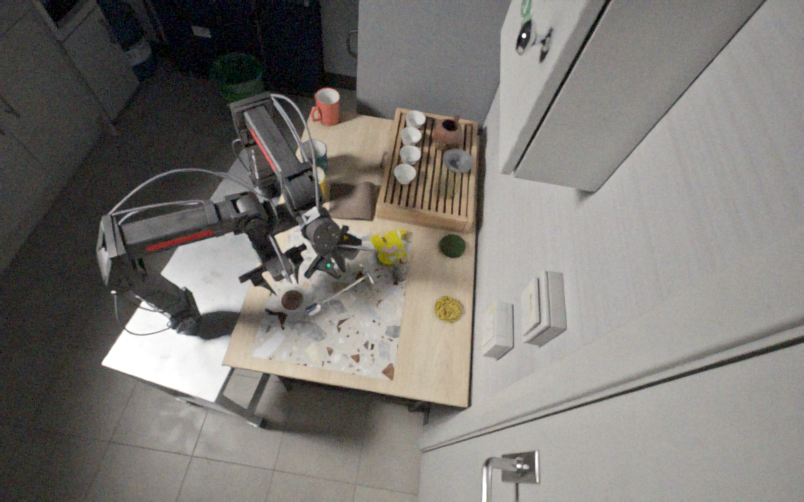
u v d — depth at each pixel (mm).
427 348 997
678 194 379
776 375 262
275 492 1422
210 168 2096
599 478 426
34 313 1651
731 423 287
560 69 393
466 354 998
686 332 323
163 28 2171
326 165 1205
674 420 339
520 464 606
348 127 1344
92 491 1375
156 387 1245
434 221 1143
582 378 466
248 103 881
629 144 457
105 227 697
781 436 252
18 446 1420
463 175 1212
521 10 561
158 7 2071
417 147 1250
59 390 1519
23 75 1586
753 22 327
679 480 323
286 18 2021
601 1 336
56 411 1484
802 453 239
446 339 1013
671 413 344
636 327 384
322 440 1517
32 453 1413
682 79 383
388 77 1302
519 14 573
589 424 461
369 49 1227
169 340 1051
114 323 1661
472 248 1153
